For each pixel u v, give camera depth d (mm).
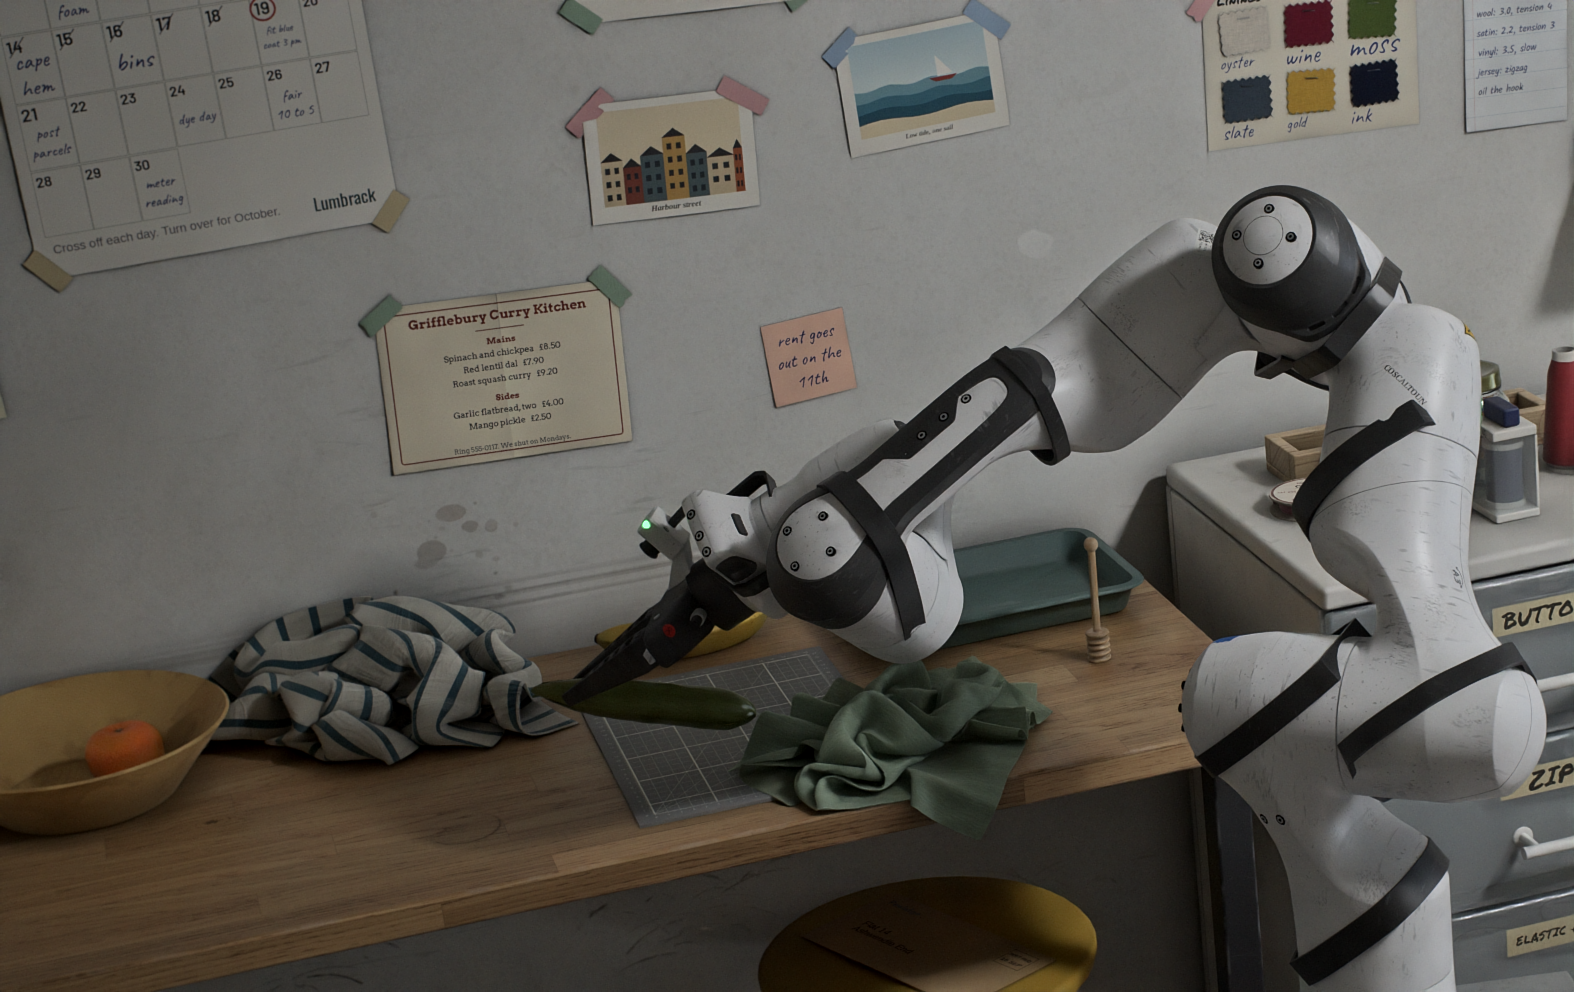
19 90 2556
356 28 2624
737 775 2530
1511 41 2955
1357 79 2916
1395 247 2981
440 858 2436
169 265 2635
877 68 2773
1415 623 2147
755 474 2438
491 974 2912
